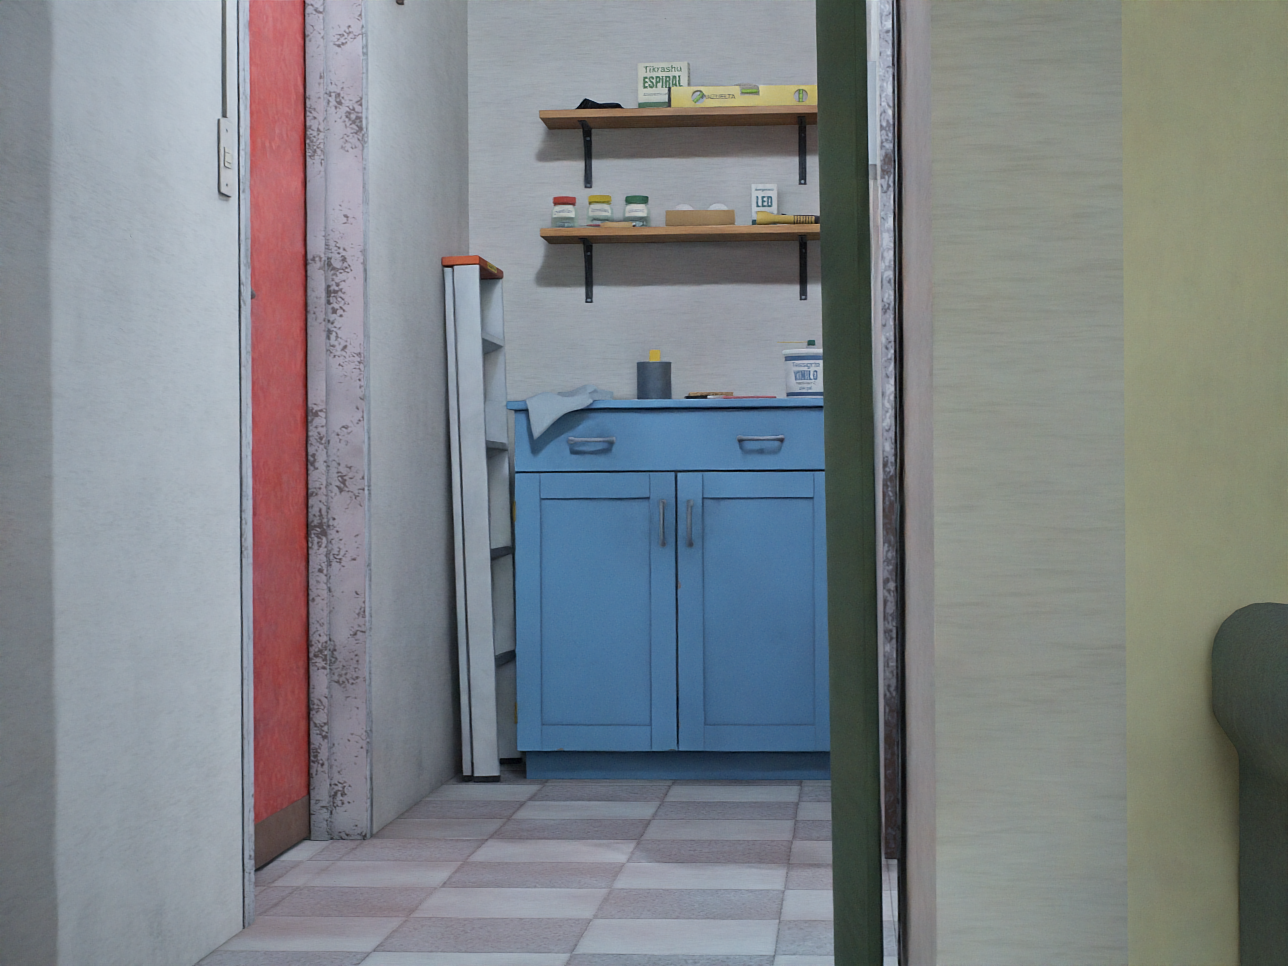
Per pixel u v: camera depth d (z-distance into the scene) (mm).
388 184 5186
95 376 3154
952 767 1971
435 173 5782
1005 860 1967
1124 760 1960
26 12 2897
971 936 1969
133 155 3328
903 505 3040
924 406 2195
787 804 5404
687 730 5840
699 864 4545
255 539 4463
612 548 5861
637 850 4726
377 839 4900
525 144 6280
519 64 6282
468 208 6284
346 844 4833
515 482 5873
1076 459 1963
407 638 5374
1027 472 1966
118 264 3256
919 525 2371
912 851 2716
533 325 6278
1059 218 1964
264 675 4525
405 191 5386
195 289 3641
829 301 3023
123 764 3264
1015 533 1967
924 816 2274
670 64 6134
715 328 6241
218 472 3767
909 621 2781
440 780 5796
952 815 1971
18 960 2847
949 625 1971
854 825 2995
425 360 5627
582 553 5867
